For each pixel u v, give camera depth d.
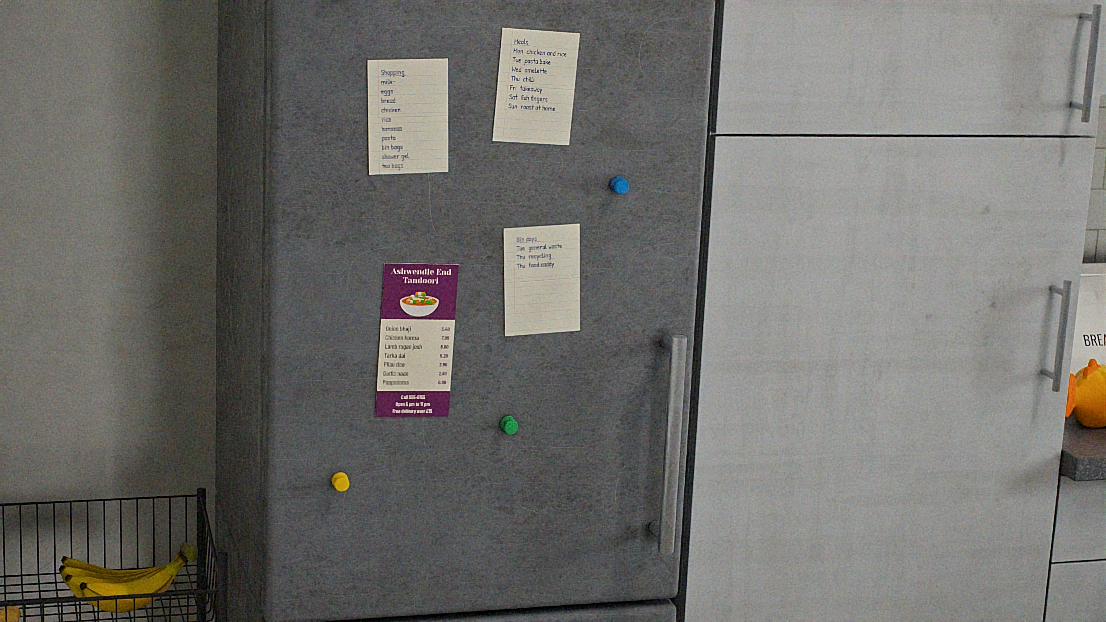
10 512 3.114
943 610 2.959
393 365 2.578
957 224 2.810
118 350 3.101
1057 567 2.999
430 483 2.634
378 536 2.631
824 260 2.764
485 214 2.566
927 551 2.927
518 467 2.664
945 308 2.837
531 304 2.612
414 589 2.664
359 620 2.678
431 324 2.579
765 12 2.651
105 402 3.115
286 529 2.592
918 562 2.927
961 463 2.907
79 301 3.065
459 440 2.631
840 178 2.741
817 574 2.883
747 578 2.851
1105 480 2.986
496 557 2.687
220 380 3.064
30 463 3.104
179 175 3.063
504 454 2.654
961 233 2.816
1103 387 3.041
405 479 2.622
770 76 2.676
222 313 3.018
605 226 2.617
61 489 3.128
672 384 2.636
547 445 2.669
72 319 3.069
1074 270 2.883
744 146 2.689
